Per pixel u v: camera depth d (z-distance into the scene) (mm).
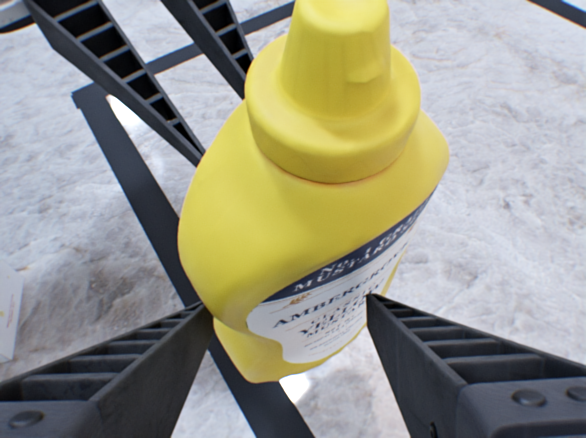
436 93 499
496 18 571
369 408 314
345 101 92
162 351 104
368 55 86
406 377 104
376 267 155
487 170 427
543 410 61
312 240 110
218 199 118
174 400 112
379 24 83
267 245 112
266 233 112
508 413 61
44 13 175
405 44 558
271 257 112
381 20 83
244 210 113
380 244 132
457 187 419
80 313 383
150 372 95
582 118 454
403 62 106
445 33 563
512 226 388
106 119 534
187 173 467
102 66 174
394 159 106
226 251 117
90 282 401
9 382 81
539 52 522
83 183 475
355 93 91
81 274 407
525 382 69
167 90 554
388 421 308
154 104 177
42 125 542
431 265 375
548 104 470
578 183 407
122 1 706
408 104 99
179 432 318
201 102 533
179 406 116
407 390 104
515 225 388
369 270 151
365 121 96
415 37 564
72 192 469
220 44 185
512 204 401
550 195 403
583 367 74
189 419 323
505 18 569
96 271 407
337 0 87
